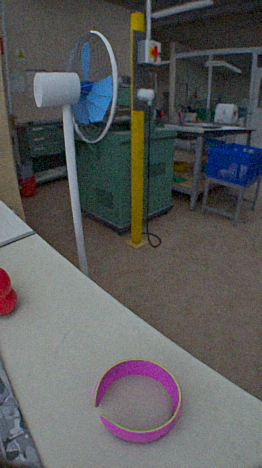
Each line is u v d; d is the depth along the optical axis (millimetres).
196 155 2142
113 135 1593
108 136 1634
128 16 3385
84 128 1644
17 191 1355
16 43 2460
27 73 2749
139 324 260
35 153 2896
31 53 2658
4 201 1315
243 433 145
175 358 218
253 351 973
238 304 1256
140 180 1606
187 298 1324
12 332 242
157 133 1789
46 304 285
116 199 1824
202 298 1318
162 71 8769
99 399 176
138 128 1417
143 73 1268
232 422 155
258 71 3924
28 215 2357
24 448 135
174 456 136
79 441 147
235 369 902
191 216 2301
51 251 394
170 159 2061
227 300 1291
